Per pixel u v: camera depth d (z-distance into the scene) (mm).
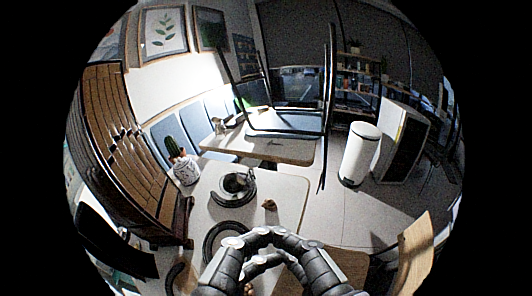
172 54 607
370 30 631
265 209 291
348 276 252
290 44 1461
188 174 362
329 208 959
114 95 80
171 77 712
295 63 1666
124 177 110
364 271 236
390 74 945
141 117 581
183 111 877
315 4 729
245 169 420
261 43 1593
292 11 982
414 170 877
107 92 59
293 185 336
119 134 107
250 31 1410
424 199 513
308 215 957
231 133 672
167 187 238
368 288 241
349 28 829
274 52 1653
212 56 1016
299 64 1652
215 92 1159
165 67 619
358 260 290
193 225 269
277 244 95
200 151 1098
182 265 170
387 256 410
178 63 713
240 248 70
